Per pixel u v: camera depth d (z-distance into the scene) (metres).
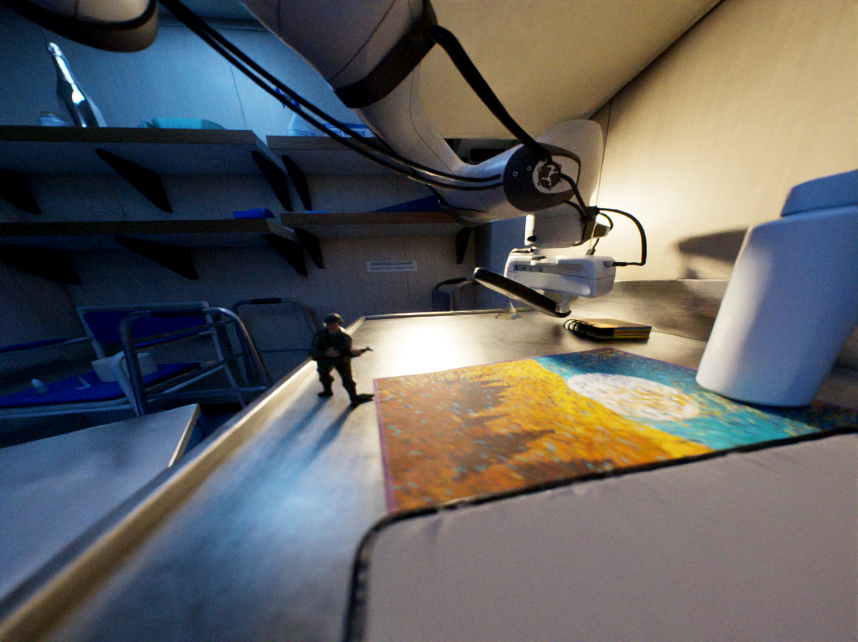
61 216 1.039
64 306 1.116
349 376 0.173
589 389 0.186
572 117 0.461
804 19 0.224
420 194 1.162
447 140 0.922
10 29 0.850
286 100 0.168
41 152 0.840
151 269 1.142
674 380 0.196
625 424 0.141
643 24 0.294
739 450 0.113
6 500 0.212
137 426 0.323
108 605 0.068
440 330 0.439
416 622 0.060
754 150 0.263
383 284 1.283
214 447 0.123
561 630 0.058
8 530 0.185
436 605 0.063
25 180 0.987
